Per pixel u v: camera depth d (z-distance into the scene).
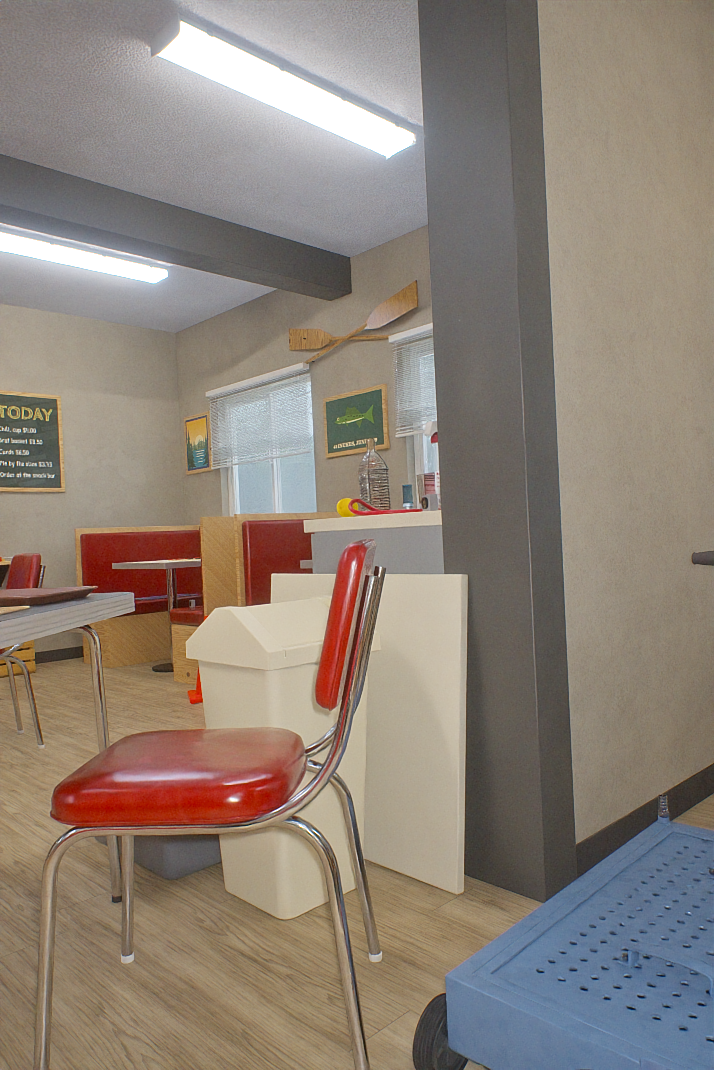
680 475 2.343
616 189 2.114
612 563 2.039
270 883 1.763
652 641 2.185
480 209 1.822
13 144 3.548
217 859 2.069
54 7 2.665
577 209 1.967
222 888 1.925
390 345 4.951
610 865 1.537
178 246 4.273
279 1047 1.312
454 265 1.884
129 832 1.227
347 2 2.709
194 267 4.567
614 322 2.084
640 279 2.197
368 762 2.062
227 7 2.706
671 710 2.255
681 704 2.302
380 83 3.204
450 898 1.816
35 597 1.605
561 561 1.849
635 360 2.162
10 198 3.651
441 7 1.883
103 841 2.239
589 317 1.993
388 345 4.964
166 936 1.702
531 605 1.762
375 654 2.066
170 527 6.356
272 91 3.117
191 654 1.900
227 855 1.885
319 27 2.835
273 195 4.199
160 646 5.797
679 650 2.303
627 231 2.151
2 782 2.900
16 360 5.869
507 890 1.843
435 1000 1.220
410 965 1.542
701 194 2.513
